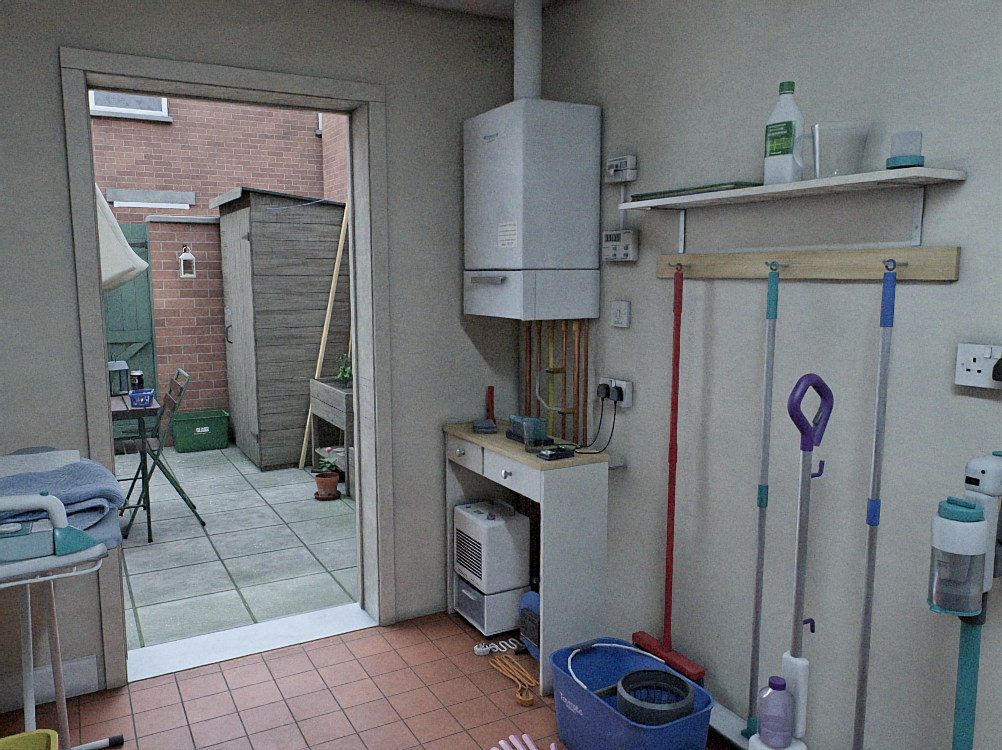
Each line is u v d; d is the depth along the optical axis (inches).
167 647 117.66
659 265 98.14
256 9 105.42
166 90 106.16
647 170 99.90
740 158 86.29
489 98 123.24
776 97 81.51
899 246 70.70
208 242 251.35
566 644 105.01
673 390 94.44
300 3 108.02
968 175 65.01
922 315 69.25
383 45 114.21
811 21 77.23
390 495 122.56
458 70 120.21
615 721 83.32
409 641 119.71
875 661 75.74
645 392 103.16
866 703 76.94
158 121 402.69
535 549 130.95
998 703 65.81
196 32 102.28
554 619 103.55
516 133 103.12
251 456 228.59
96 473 76.02
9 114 93.75
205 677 109.33
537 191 103.63
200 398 255.86
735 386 89.16
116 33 98.01
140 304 244.94
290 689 106.11
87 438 101.84
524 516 120.57
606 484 105.03
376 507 122.35
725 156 88.18
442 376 125.10
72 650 104.04
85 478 75.28
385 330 118.91
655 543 103.45
